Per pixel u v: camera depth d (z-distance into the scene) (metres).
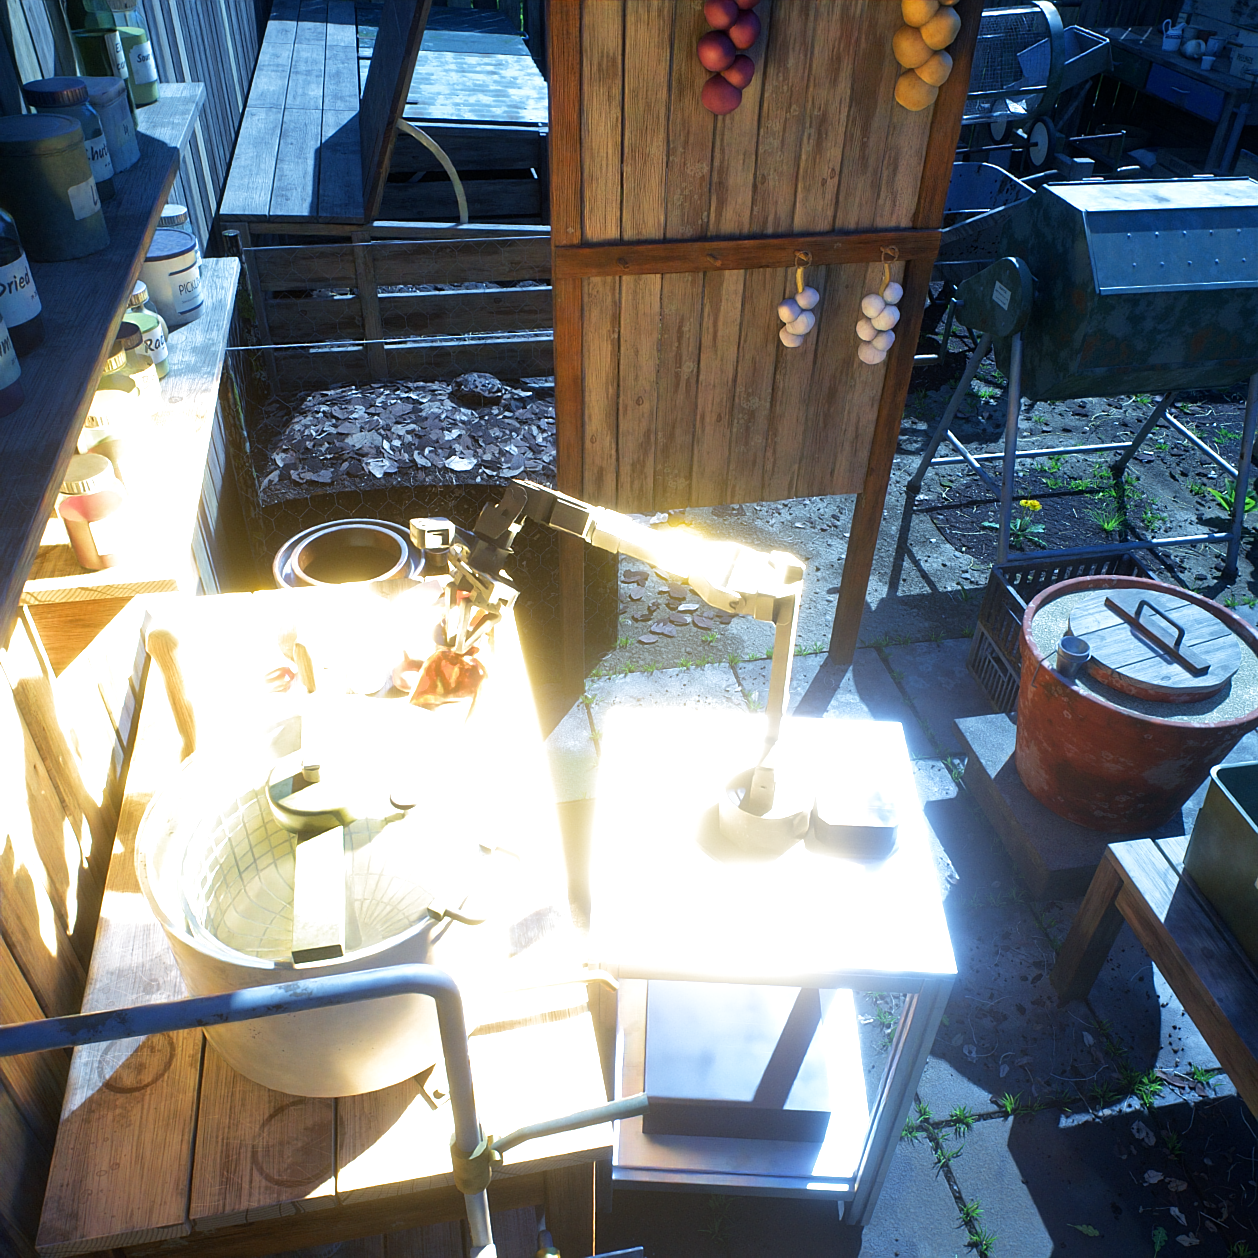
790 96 2.137
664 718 1.809
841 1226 1.935
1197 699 2.204
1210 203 2.952
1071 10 6.158
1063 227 2.954
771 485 2.694
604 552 2.964
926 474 3.947
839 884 1.554
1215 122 5.276
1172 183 3.080
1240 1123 2.097
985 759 2.589
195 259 1.841
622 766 1.721
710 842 1.595
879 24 2.086
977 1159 2.033
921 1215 1.953
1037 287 3.106
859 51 2.111
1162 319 2.938
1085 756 2.282
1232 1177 2.017
